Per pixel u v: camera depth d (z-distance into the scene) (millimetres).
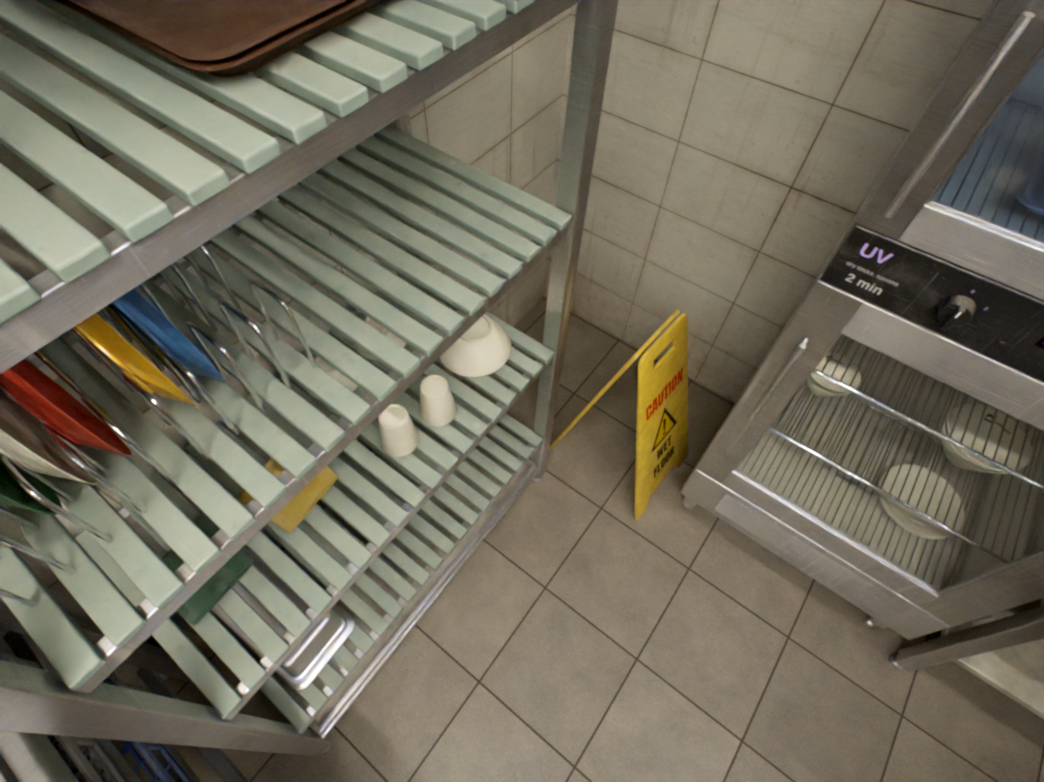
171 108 432
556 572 1621
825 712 1427
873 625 1528
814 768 1361
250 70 463
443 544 1361
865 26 1053
